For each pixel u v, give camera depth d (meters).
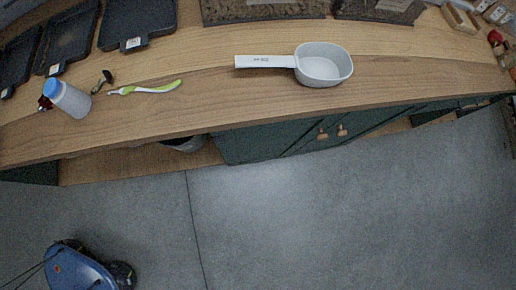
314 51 0.414
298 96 0.408
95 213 1.098
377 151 1.297
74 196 1.107
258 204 1.183
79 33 0.419
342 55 0.402
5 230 0.957
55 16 0.409
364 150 1.293
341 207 1.202
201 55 0.418
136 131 0.374
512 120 1.368
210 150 1.163
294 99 0.406
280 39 0.438
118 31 0.422
